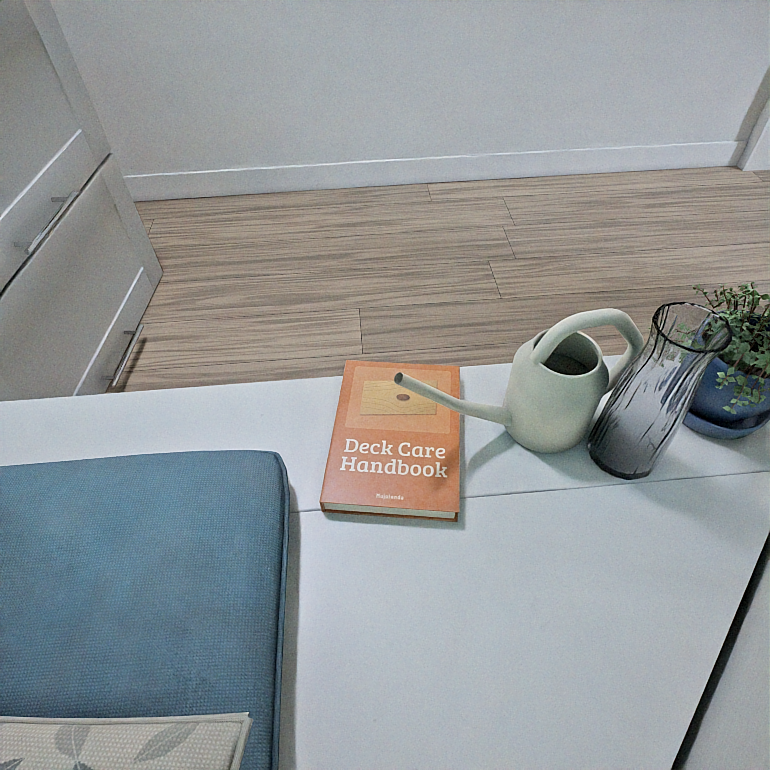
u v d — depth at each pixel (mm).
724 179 1917
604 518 572
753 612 512
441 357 1365
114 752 321
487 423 657
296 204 1856
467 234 1718
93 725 347
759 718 377
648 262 1606
